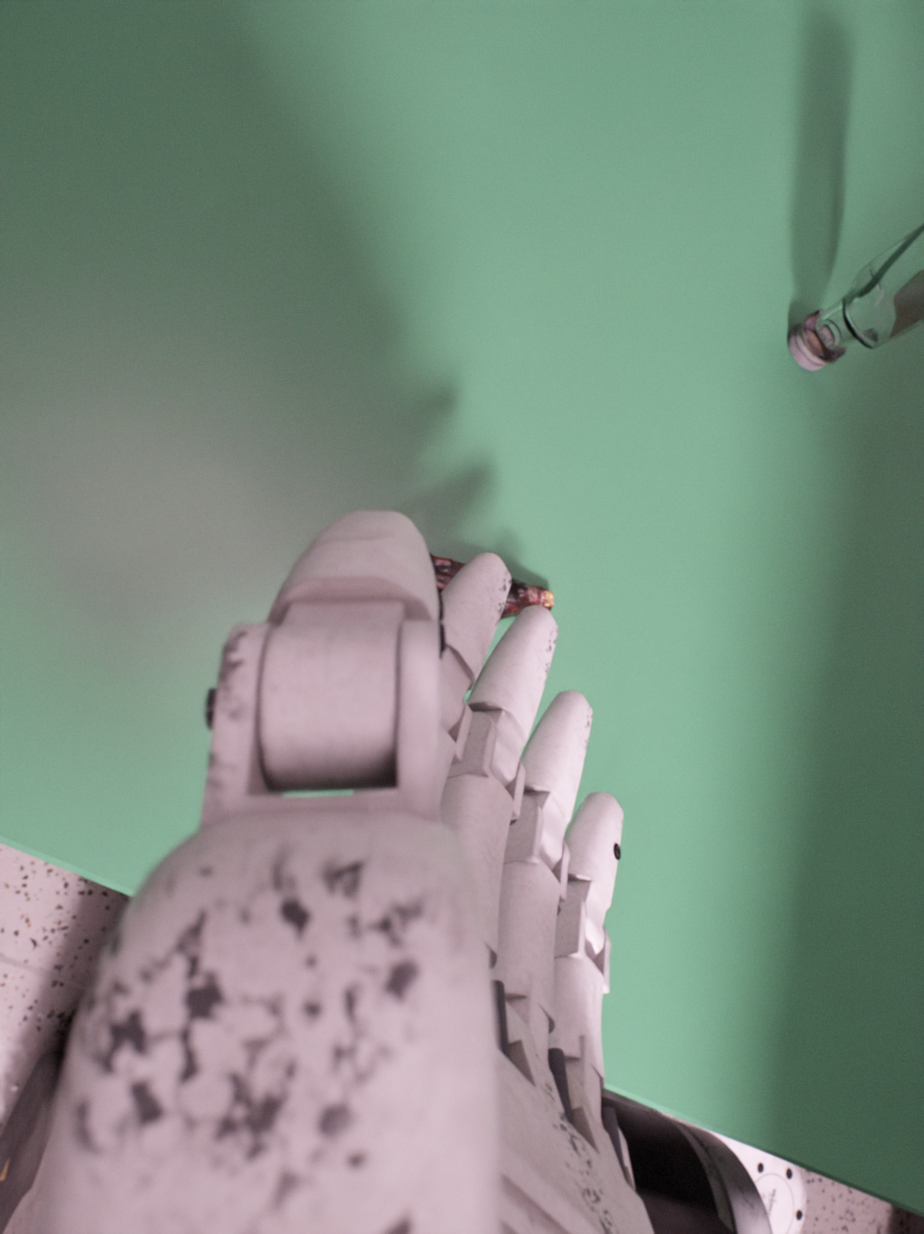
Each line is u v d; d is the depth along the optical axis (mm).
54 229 219
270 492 229
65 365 213
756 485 312
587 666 261
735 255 335
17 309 211
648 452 292
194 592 214
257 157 250
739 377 321
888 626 326
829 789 294
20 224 216
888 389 360
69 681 197
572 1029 140
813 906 279
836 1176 260
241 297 238
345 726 51
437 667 52
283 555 227
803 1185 633
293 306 244
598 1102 135
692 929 257
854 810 297
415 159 276
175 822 200
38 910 777
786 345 337
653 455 293
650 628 275
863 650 317
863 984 281
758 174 353
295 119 259
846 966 280
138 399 219
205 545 218
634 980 244
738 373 321
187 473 220
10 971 757
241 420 230
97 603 204
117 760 198
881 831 300
